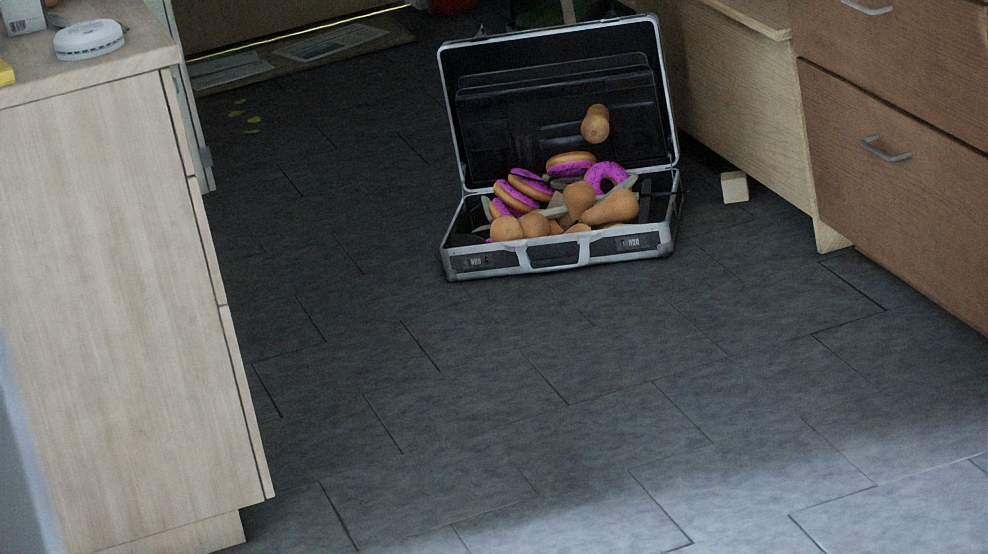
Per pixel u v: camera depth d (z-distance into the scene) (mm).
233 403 3754
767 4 4536
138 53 3551
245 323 4754
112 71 3542
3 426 1236
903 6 3824
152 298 3664
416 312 4637
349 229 5170
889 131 4023
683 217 4851
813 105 4336
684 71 5019
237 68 6548
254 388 4430
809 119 4375
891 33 3901
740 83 4696
